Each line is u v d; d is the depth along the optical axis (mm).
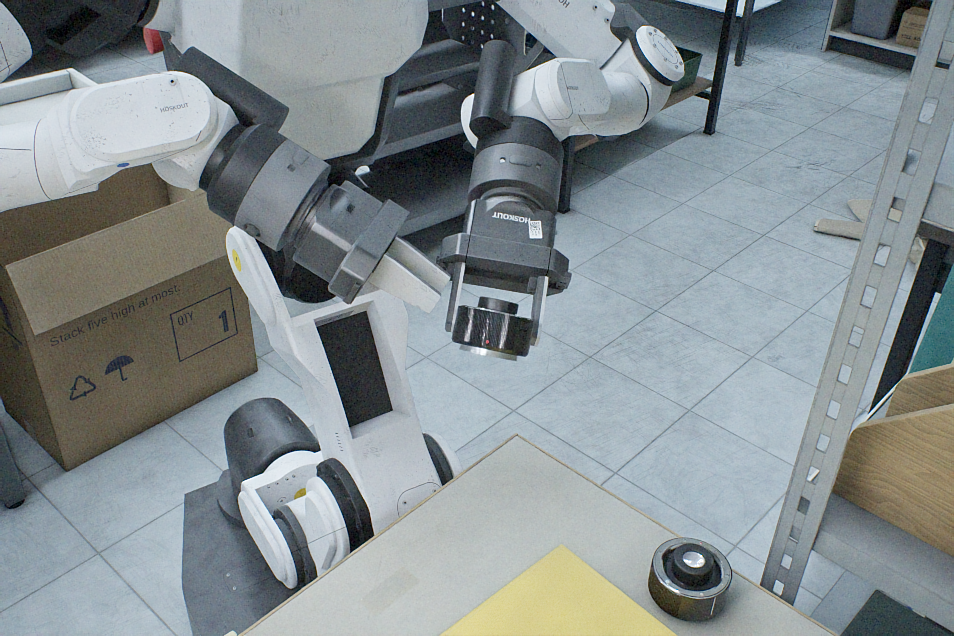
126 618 1738
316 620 837
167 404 2172
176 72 754
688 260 2841
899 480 842
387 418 1212
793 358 2446
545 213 879
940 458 805
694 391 2324
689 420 2233
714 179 3299
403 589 867
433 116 2795
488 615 842
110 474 2041
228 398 2259
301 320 1143
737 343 2495
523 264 851
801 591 1826
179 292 2067
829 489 831
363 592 863
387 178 2970
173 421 2186
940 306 930
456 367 2380
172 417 2198
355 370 1215
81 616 1740
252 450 1621
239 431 1661
